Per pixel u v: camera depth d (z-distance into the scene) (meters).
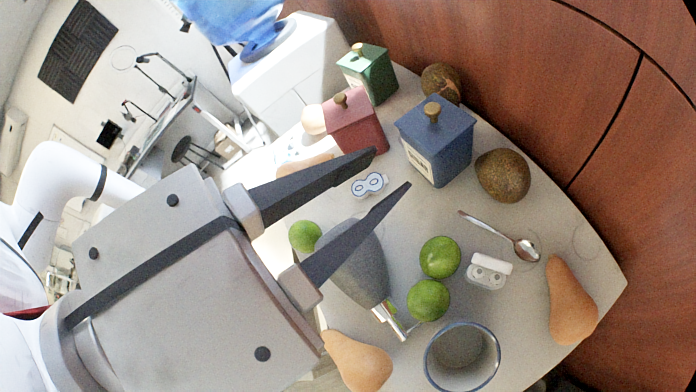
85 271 0.063
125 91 1.489
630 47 0.059
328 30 0.497
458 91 0.344
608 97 0.119
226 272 0.082
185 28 1.111
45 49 0.623
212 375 0.062
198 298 0.075
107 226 0.076
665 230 0.079
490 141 0.336
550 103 0.214
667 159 0.064
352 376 0.227
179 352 0.063
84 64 1.037
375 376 0.221
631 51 0.060
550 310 0.190
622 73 0.085
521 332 0.212
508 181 0.239
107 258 0.070
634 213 0.134
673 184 0.060
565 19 0.113
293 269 0.096
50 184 0.129
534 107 0.248
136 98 1.602
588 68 0.126
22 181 0.096
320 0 0.641
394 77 0.438
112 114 1.543
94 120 1.448
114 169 1.919
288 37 0.526
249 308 0.078
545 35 0.153
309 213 0.434
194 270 0.079
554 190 0.258
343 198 0.415
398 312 0.297
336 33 0.511
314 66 0.560
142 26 1.185
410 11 0.343
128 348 0.056
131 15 1.052
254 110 0.582
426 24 0.338
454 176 0.332
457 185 0.335
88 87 1.209
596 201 0.206
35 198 0.111
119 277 0.068
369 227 0.118
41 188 0.118
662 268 0.083
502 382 0.192
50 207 0.133
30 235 0.102
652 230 0.103
